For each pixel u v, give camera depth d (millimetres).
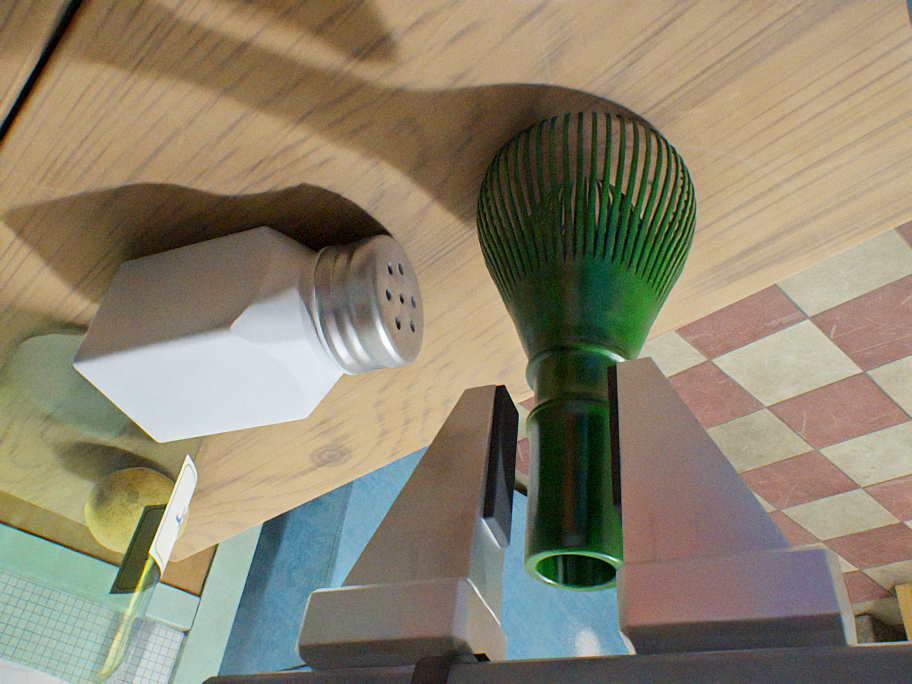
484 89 197
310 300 220
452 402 306
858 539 1957
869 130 191
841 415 1583
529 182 188
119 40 201
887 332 1384
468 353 281
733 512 117
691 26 177
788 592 103
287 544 1607
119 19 196
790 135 195
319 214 238
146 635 1558
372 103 205
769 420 1628
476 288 254
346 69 198
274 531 1684
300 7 187
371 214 235
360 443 340
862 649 90
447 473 145
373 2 183
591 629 1831
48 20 200
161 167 232
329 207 235
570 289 174
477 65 192
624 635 108
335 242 247
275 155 223
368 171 223
